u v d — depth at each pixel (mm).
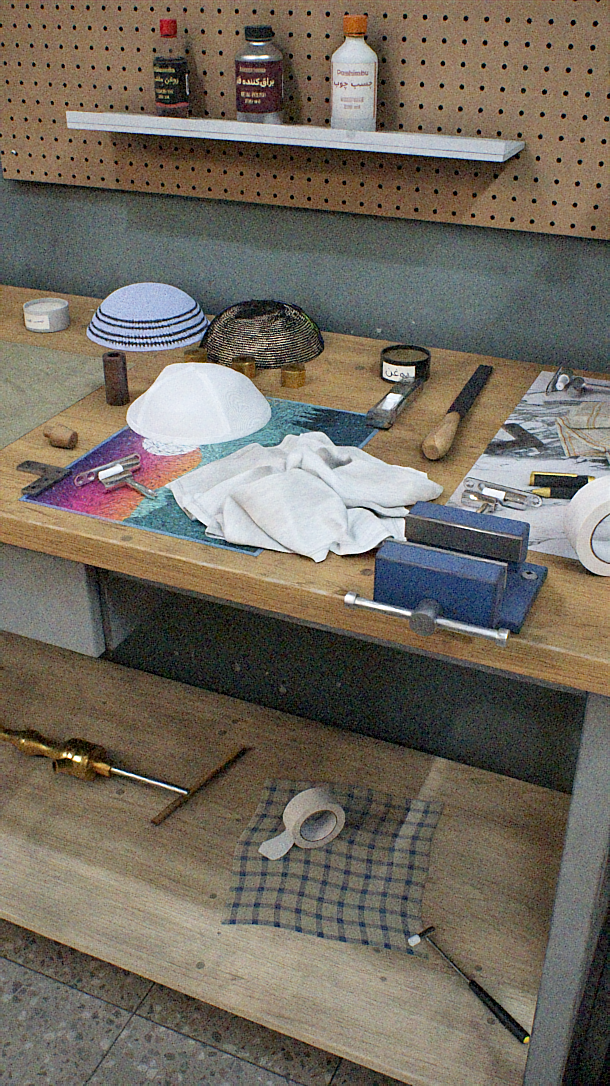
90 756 1712
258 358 1409
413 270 1465
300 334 1431
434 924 1489
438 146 1255
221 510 1058
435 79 1316
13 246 1728
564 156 1294
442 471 1152
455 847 1613
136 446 1207
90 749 1718
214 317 1596
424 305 1482
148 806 1690
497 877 1562
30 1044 1506
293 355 1421
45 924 1490
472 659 913
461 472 1150
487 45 1272
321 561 993
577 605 928
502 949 1452
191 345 1492
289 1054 1493
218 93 1441
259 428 1244
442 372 1401
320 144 1313
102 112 1526
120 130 1418
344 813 1601
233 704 1909
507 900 1525
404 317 1502
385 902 1522
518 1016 1362
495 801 1696
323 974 1419
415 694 1806
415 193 1392
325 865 1582
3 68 1560
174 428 1206
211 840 1627
